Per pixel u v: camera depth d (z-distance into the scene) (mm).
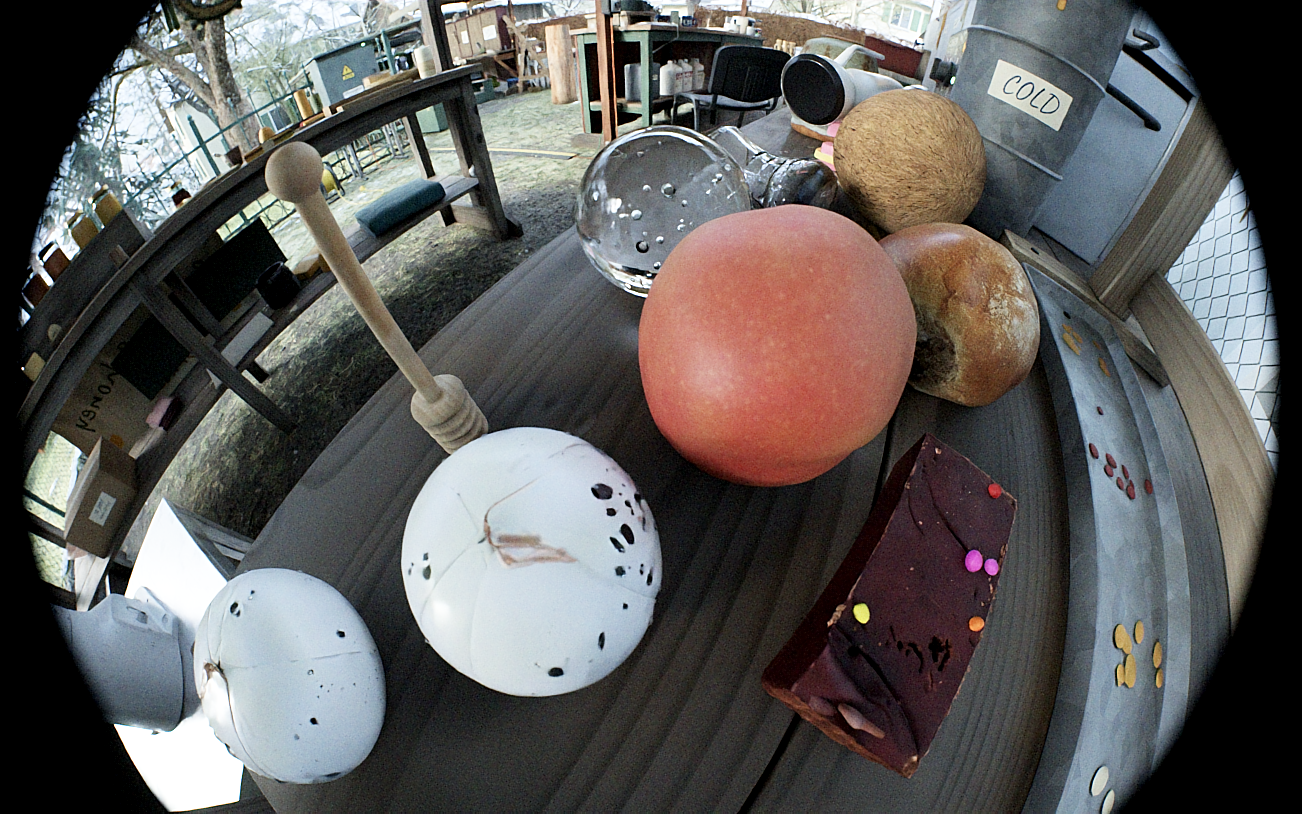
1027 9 85
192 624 166
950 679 55
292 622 52
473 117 1047
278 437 921
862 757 64
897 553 76
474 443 80
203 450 866
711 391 68
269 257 949
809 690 56
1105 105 127
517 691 54
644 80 1757
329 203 2234
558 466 73
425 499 68
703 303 68
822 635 66
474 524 62
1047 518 99
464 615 54
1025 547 94
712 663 85
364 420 132
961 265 107
